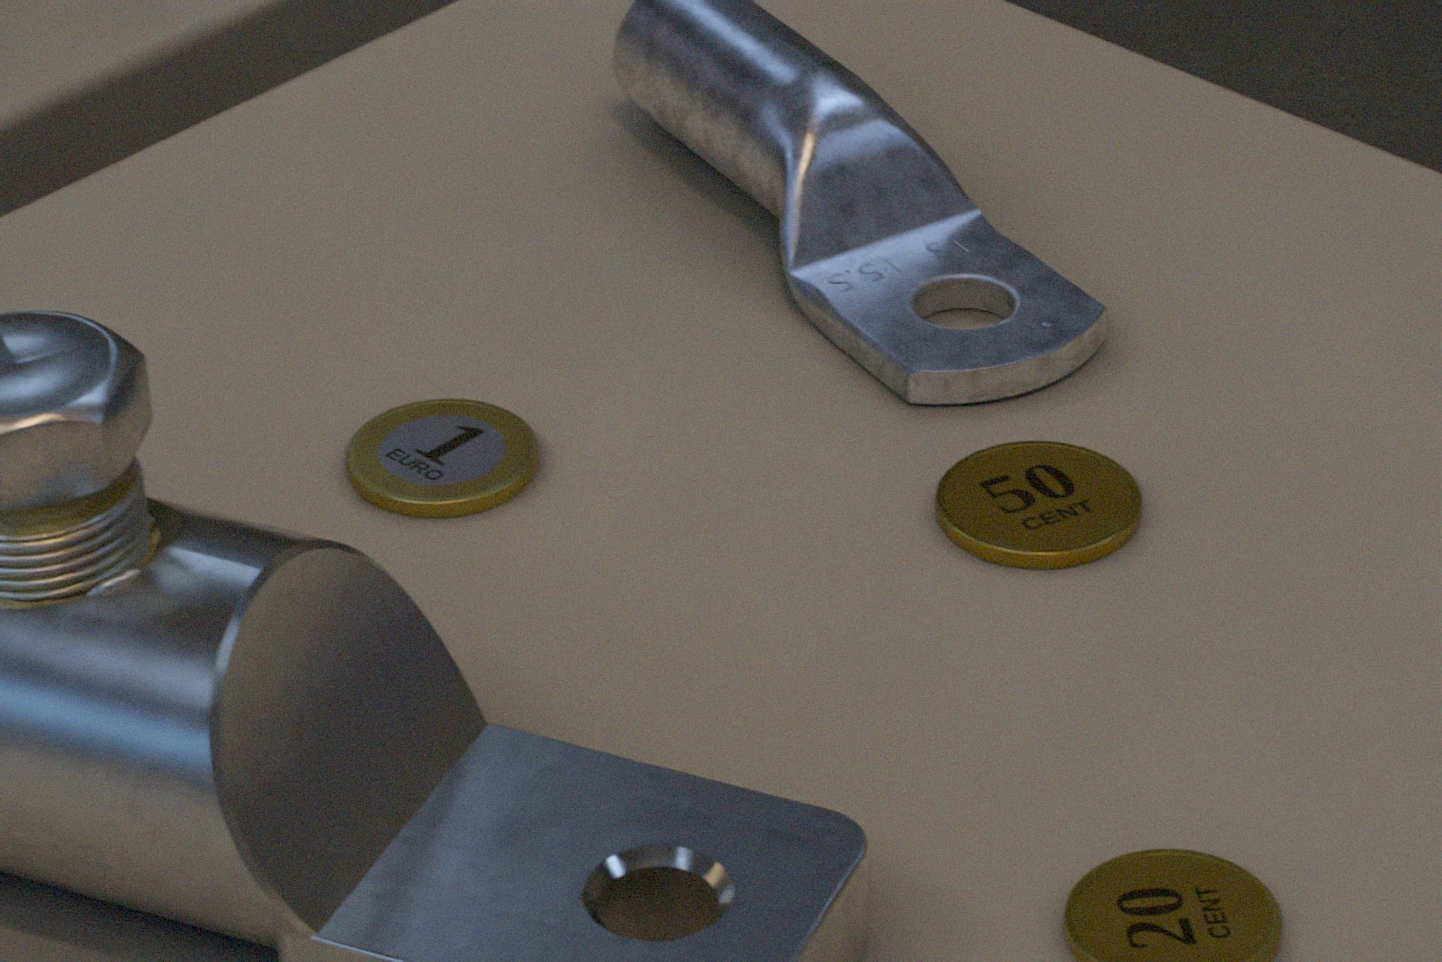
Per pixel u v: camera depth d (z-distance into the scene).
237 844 0.414
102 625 0.420
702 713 0.470
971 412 0.520
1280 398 0.521
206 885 0.419
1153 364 0.528
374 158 0.576
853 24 0.606
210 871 0.417
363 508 0.505
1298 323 0.536
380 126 0.584
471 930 0.419
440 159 0.576
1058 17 2.204
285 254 0.555
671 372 0.529
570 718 0.470
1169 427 0.516
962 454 0.512
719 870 0.427
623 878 0.429
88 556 0.424
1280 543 0.495
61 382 0.418
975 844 0.450
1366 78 2.141
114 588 0.422
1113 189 0.565
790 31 0.561
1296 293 0.542
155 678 0.416
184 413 0.524
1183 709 0.469
